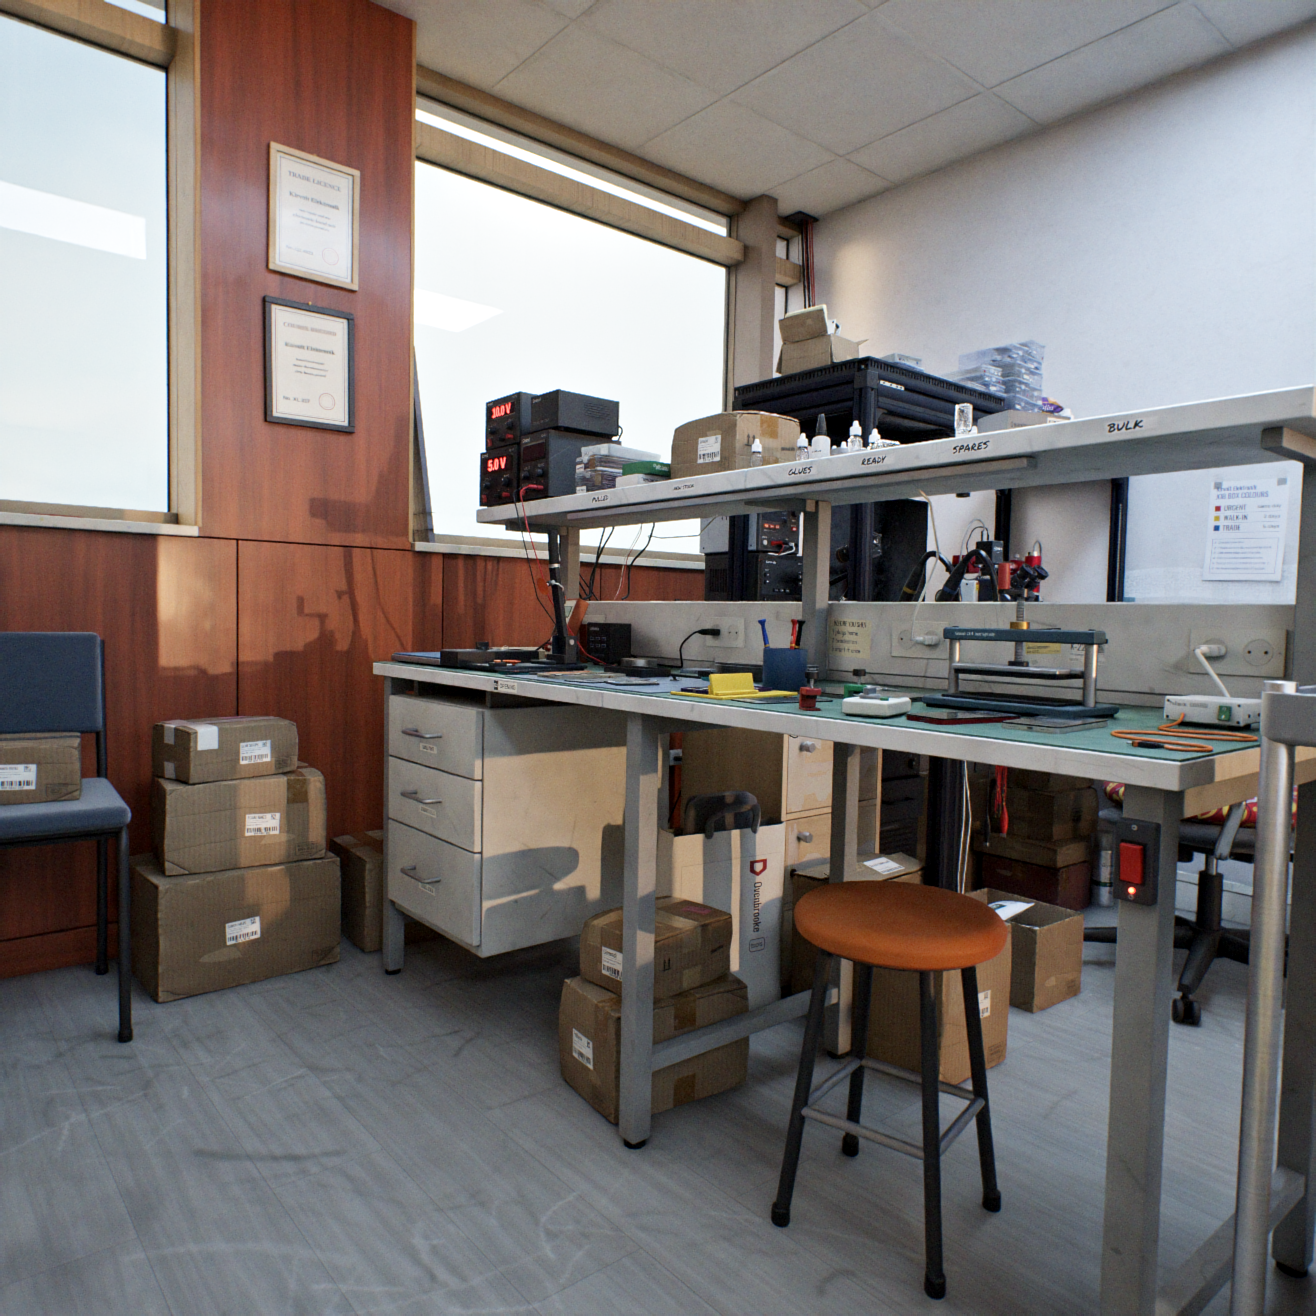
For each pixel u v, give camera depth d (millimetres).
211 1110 1658
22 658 2111
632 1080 1551
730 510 2102
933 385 2357
